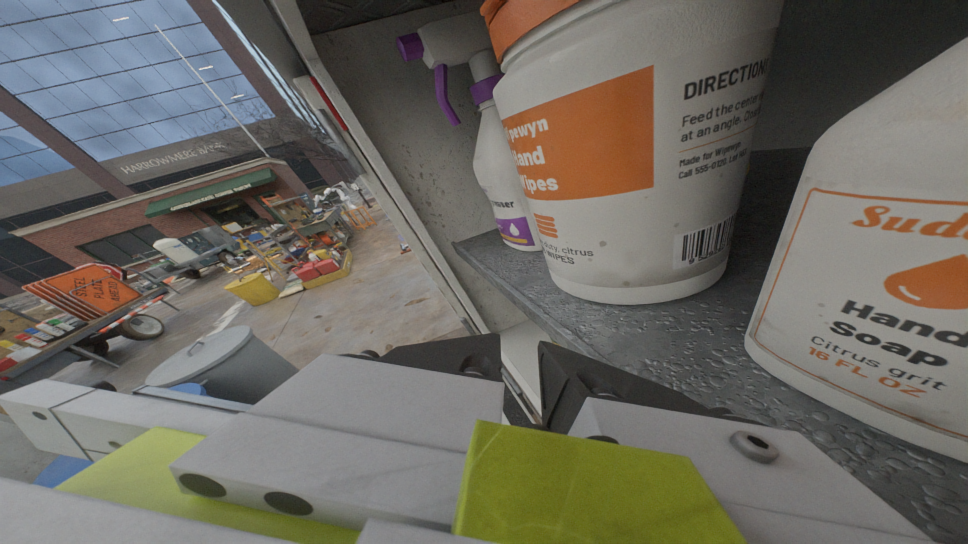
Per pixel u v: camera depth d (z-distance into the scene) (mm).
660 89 96
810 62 305
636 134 107
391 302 2869
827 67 297
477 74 217
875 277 68
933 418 75
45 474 1033
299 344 2615
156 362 3203
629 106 101
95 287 3707
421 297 2777
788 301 92
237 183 10532
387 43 265
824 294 80
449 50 198
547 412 86
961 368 65
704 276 157
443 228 382
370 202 14028
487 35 199
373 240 5789
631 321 165
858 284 72
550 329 185
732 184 125
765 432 55
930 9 234
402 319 2489
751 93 103
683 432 53
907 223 59
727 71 95
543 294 217
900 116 55
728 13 85
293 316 3282
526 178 154
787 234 85
